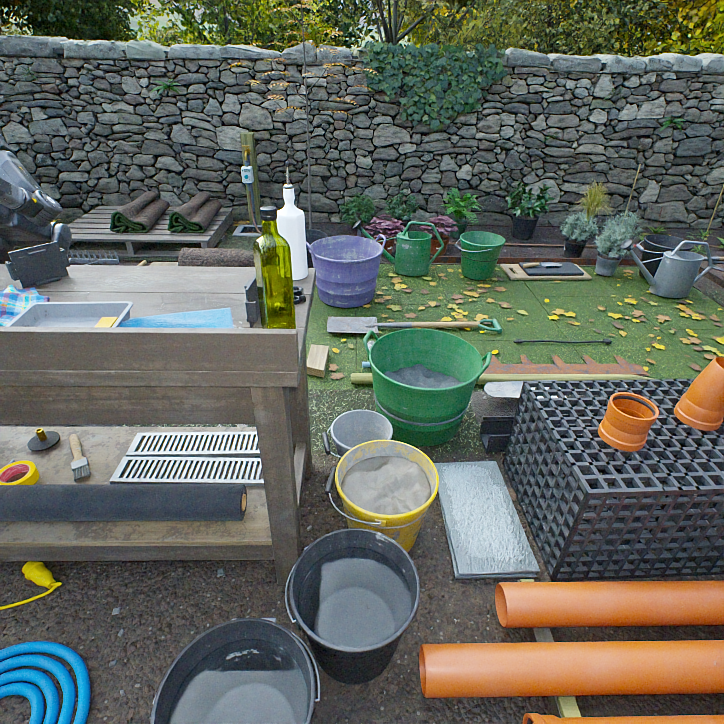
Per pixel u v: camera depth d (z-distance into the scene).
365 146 4.180
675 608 1.240
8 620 1.307
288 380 0.968
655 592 1.261
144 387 1.017
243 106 3.990
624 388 1.621
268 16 5.381
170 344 0.913
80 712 1.113
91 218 3.960
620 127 4.141
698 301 3.168
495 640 1.296
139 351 0.920
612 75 3.954
